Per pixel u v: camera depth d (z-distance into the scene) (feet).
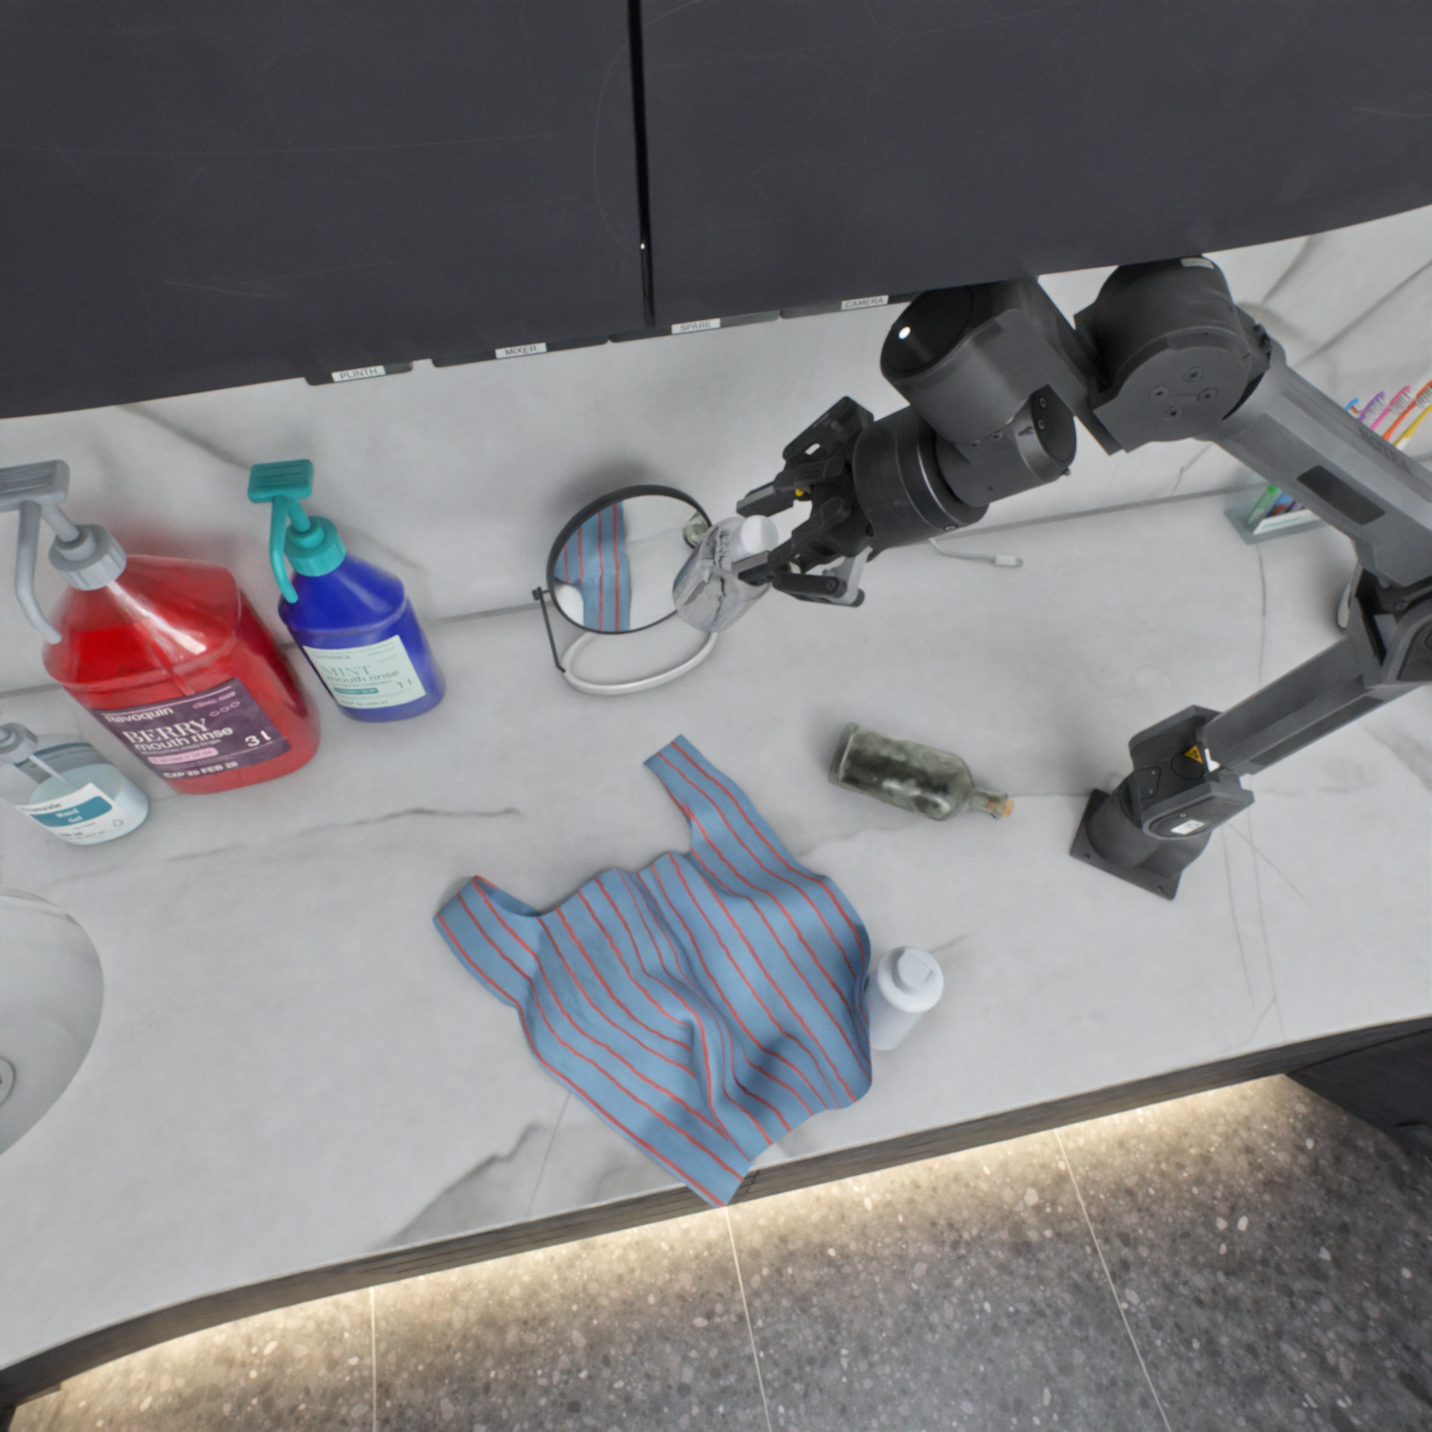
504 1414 4.854
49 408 1.176
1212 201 1.270
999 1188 5.371
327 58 0.924
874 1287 5.131
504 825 3.070
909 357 1.490
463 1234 2.528
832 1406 4.867
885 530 1.790
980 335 1.403
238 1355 4.990
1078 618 3.477
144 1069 2.697
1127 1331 5.030
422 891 2.960
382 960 2.853
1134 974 2.828
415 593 3.322
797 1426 4.826
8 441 2.490
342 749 3.212
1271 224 1.323
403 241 1.091
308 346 1.179
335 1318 5.061
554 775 3.160
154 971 2.837
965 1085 2.673
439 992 2.805
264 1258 2.462
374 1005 2.787
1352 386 3.409
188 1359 4.991
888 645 3.420
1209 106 1.159
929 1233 5.260
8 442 2.492
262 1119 2.631
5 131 0.943
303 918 2.919
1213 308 1.373
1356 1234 5.273
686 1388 4.905
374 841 3.045
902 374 1.485
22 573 2.054
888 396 2.995
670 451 3.000
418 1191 2.542
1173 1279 5.147
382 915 2.923
